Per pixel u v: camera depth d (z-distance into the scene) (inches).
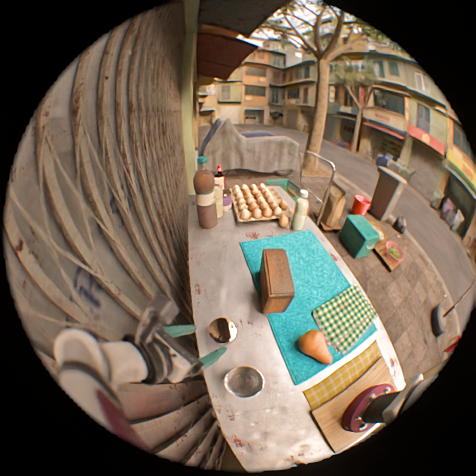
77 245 5.94
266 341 13.60
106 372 1.97
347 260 59.63
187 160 80.02
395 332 30.29
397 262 53.55
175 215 43.37
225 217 29.06
